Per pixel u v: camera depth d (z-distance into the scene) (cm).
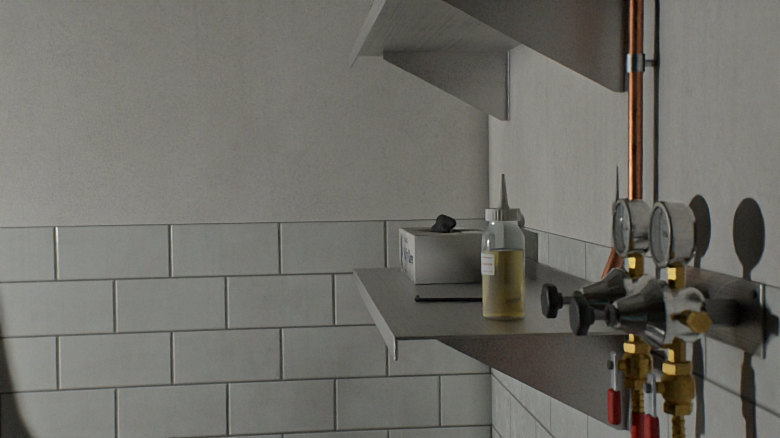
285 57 200.9
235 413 203.3
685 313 88.0
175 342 201.5
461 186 205.4
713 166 96.4
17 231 197.8
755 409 89.1
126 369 200.9
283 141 201.6
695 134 100.5
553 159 154.6
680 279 90.5
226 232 201.4
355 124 202.8
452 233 166.9
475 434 208.0
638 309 89.3
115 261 199.7
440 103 204.2
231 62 200.0
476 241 163.8
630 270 101.3
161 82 198.9
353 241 203.8
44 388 199.7
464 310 132.8
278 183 201.9
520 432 181.7
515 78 180.0
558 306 99.4
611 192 126.8
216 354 202.4
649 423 90.8
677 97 105.0
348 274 204.1
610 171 127.1
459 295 148.6
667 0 107.6
